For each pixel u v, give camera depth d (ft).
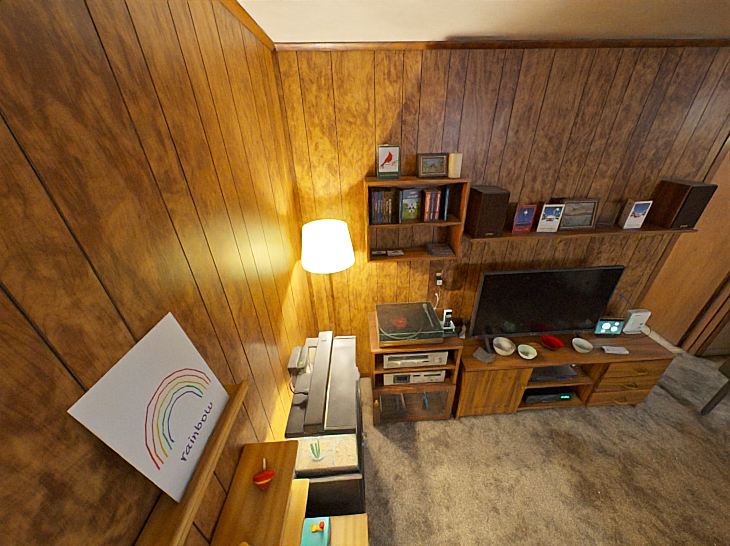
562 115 4.938
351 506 4.070
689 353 8.561
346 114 4.722
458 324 7.226
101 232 1.311
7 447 0.934
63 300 1.130
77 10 1.244
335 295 6.538
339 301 6.630
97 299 1.276
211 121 2.372
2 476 0.918
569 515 5.050
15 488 0.950
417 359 5.733
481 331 6.226
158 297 1.660
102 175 1.330
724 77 4.802
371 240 5.901
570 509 5.129
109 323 1.331
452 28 3.737
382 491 5.447
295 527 2.740
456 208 5.388
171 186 1.822
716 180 7.693
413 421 6.743
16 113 1.001
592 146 5.232
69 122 1.187
